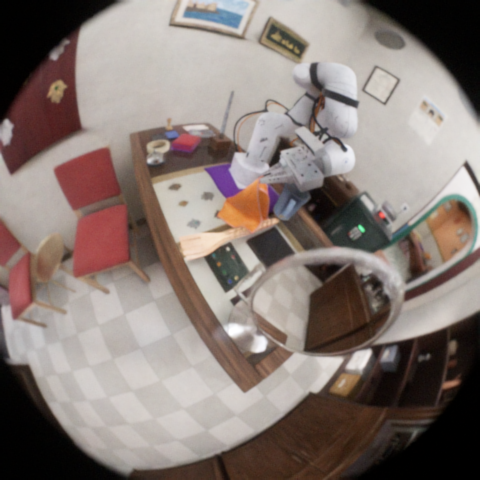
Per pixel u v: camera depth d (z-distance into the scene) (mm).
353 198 1417
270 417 662
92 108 319
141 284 1048
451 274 477
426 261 2490
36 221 390
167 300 1055
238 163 509
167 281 1133
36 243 449
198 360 873
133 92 413
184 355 866
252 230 415
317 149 229
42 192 353
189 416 561
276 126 370
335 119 223
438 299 586
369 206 1025
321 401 621
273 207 536
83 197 597
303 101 337
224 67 534
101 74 197
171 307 1037
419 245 2961
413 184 757
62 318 568
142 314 930
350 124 211
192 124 800
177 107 658
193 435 436
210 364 878
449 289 466
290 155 323
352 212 1108
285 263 151
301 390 852
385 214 940
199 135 690
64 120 224
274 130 380
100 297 853
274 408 725
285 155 327
